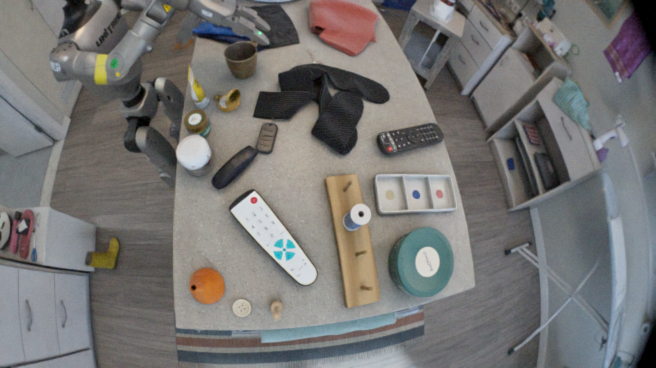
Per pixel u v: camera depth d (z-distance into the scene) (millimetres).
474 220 1327
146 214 1398
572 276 781
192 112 484
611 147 459
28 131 1339
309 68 522
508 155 1393
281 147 496
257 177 476
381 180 465
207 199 463
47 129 1451
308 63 576
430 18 1168
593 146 552
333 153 489
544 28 710
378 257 419
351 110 510
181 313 393
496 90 1308
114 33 477
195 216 453
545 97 833
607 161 509
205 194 467
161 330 1168
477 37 1260
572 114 636
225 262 424
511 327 1037
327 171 477
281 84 532
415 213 444
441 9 1124
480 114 1601
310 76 519
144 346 1129
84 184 1478
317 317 388
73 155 1566
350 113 504
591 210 670
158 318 1192
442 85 1714
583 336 492
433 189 456
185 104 541
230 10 371
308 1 688
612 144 447
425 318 1148
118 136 1598
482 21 1139
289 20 640
